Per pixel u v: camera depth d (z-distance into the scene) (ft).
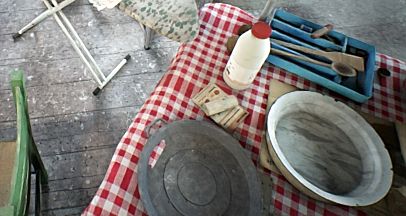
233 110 3.177
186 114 3.155
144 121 3.086
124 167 2.791
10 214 2.186
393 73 3.452
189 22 3.578
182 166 2.803
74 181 5.015
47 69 6.462
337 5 7.681
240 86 3.287
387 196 2.639
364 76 3.432
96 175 5.074
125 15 7.494
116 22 7.339
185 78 3.415
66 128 5.606
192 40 3.469
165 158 2.856
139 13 3.683
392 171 2.549
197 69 3.512
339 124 2.976
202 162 2.828
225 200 2.620
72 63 6.558
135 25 7.272
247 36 2.954
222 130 2.944
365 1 7.769
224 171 2.774
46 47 6.852
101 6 3.758
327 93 3.312
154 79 6.286
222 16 4.070
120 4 3.793
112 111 5.820
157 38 7.007
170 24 3.560
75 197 4.858
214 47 3.730
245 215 2.541
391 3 7.719
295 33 3.792
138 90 6.120
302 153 2.820
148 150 2.854
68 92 6.096
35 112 5.815
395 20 7.332
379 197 2.430
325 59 3.557
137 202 2.601
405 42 6.889
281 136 2.926
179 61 3.572
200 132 3.003
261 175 2.764
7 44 6.914
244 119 3.121
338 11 7.544
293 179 2.617
